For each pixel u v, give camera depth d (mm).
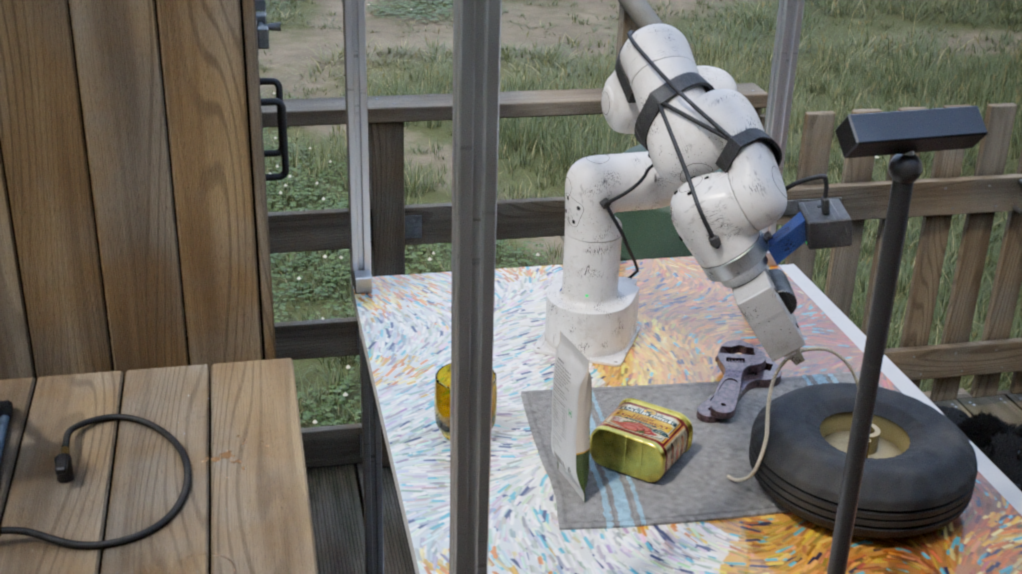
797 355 1424
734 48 8556
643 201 1729
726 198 1338
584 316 1759
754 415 1661
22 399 1617
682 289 2015
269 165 6229
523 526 1433
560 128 6769
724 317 1928
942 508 1393
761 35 9262
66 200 1662
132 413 1594
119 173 1661
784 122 2029
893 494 1378
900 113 1040
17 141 1616
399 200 2750
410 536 1419
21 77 1583
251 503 1427
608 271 1759
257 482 1464
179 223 1707
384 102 2677
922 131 1038
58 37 1572
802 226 1372
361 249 1975
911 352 3223
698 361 1799
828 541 1423
